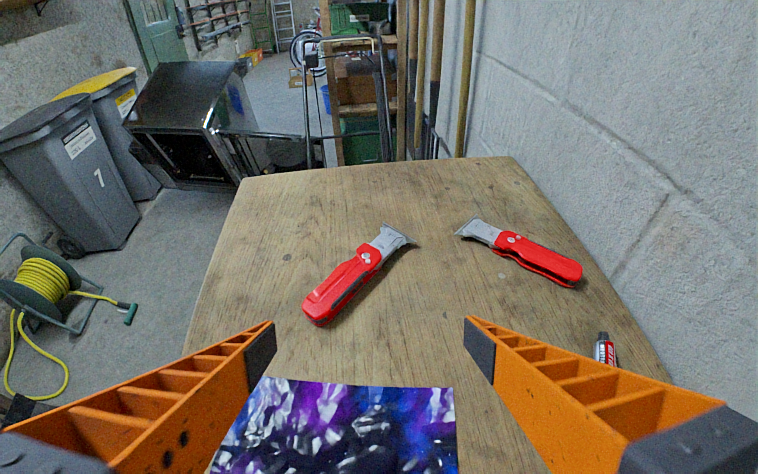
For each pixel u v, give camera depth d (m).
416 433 0.240
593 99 0.349
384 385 0.275
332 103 1.604
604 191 0.359
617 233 0.343
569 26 0.360
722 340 0.200
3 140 0.891
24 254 1.053
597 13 0.301
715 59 0.177
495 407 0.255
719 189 0.201
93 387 0.969
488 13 0.588
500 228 0.433
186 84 1.362
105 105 1.403
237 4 4.777
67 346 1.091
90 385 0.973
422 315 0.331
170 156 1.703
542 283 0.358
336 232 0.431
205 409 0.068
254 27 5.570
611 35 0.290
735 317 0.188
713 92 0.188
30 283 0.977
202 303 0.341
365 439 0.236
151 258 1.538
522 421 0.081
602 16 0.295
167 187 1.889
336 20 1.635
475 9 0.596
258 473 0.211
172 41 2.762
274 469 0.215
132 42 2.137
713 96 0.189
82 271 1.452
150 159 1.554
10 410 0.707
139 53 2.260
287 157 1.565
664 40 0.223
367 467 0.219
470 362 0.289
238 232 0.434
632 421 0.056
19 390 0.884
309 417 0.250
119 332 1.179
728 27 0.156
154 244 1.623
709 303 0.216
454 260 0.390
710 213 0.213
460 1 0.720
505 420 0.245
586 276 0.363
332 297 0.326
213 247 1.601
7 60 0.989
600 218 0.372
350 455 0.226
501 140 0.642
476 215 0.438
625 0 0.254
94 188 1.348
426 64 1.159
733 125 0.177
